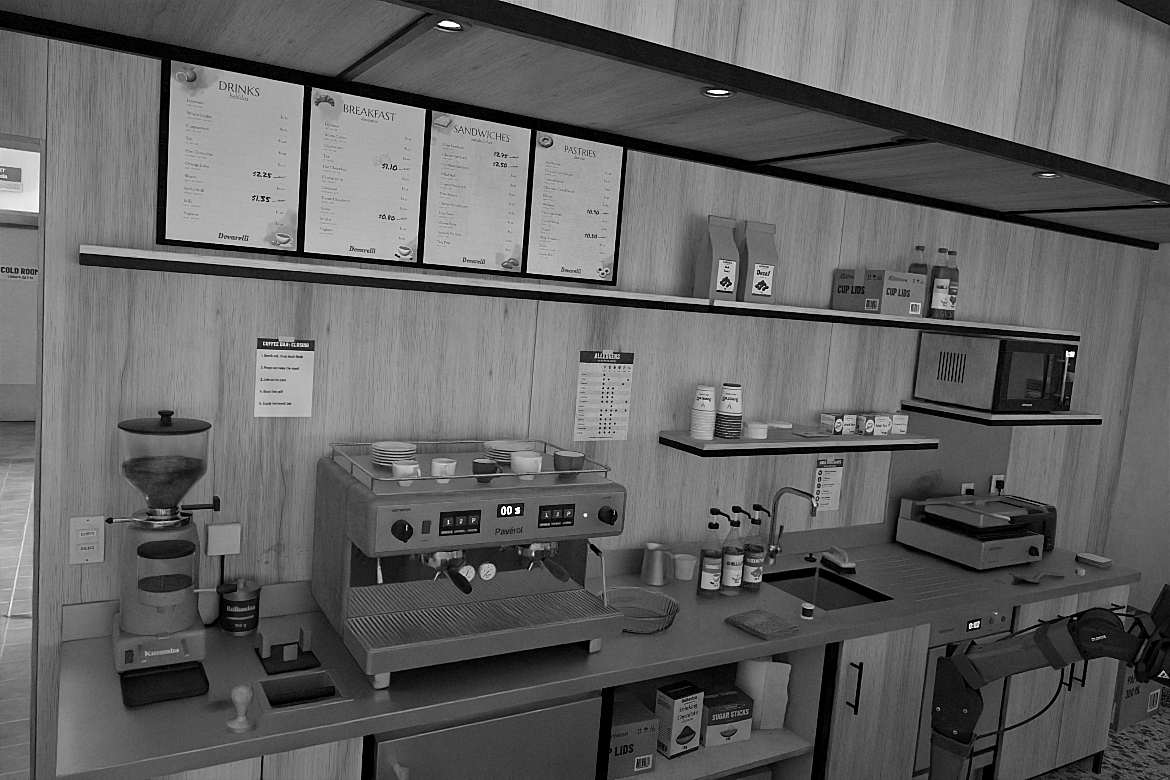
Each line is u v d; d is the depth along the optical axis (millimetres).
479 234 2496
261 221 2185
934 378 3505
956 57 2333
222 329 2193
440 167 2410
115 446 2101
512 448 2419
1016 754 3229
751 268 2837
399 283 2128
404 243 2384
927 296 3590
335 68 2132
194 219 2105
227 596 2184
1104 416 4424
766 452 2883
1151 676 1197
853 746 2726
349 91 2252
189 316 2149
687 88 2050
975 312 3769
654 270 2860
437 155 2401
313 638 2216
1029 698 3227
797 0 2022
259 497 2292
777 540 3293
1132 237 4265
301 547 2367
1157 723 4147
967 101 2379
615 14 1777
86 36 1940
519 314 2622
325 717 1823
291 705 2000
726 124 2414
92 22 1893
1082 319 4208
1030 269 3937
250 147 2150
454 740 1983
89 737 1675
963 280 3698
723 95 2081
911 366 3593
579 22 1733
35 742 2091
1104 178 2764
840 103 2129
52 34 1907
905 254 3487
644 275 2841
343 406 2378
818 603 3211
